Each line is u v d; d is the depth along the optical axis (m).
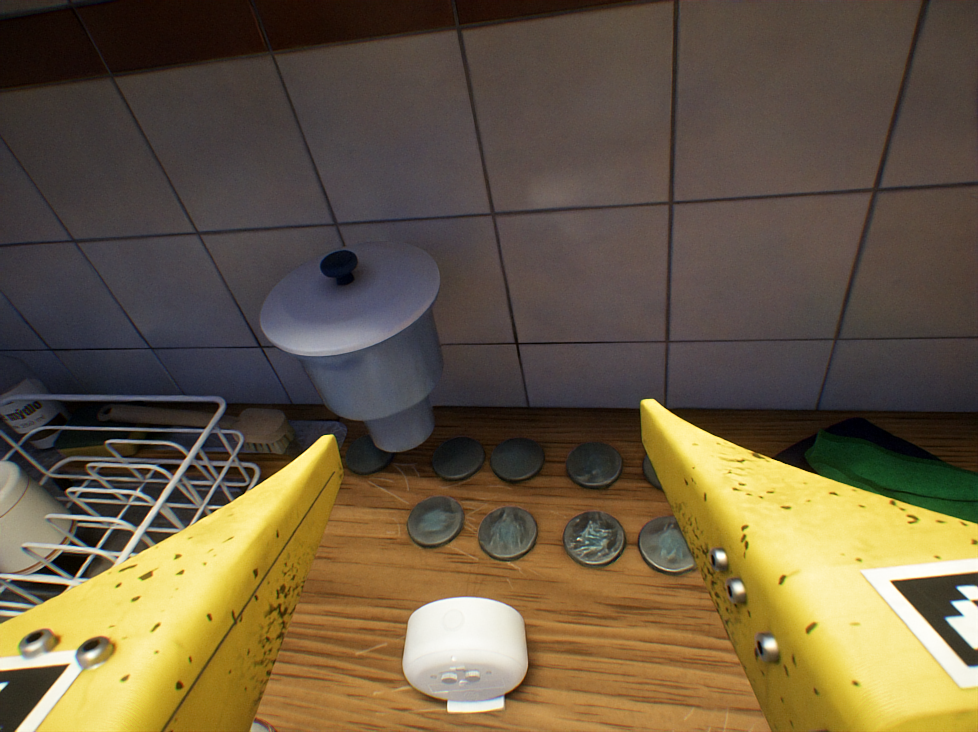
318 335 0.426
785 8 0.404
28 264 0.686
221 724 0.091
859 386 0.607
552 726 0.456
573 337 0.625
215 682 0.090
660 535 0.549
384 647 0.521
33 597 0.562
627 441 0.643
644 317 0.593
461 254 0.579
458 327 0.643
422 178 0.532
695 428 0.134
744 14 0.410
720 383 0.634
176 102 0.522
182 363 0.760
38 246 0.665
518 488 0.621
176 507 0.682
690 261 0.543
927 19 0.395
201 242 0.623
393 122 0.502
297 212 0.578
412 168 0.527
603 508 0.588
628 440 0.644
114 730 0.071
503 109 0.480
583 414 0.681
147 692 0.077
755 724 0.436
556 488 0.613
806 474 0.107
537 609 0.524
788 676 0.079
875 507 0.093
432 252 0.583
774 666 0.084
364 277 0.463
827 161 0.465
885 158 0.458
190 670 0.085
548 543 0.569
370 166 0.532
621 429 0.657
